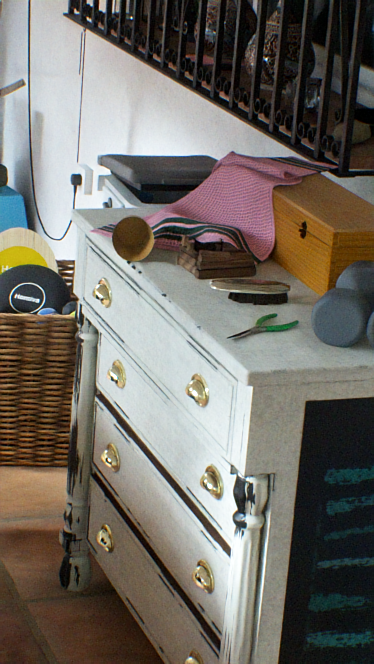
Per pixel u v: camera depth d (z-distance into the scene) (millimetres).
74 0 5272
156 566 3409
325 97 3630
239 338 2929
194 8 4836
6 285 4696
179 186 3939
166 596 3360
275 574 2931
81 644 3682
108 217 3610
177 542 3287
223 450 2918
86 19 5148
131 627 3770
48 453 4541
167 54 4524
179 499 3267
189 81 4406
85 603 3858
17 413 4467
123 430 3569
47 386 4429
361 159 3648
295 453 2864
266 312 3078
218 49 4185
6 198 6287
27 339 4358
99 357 3702
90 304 3605
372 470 2941
